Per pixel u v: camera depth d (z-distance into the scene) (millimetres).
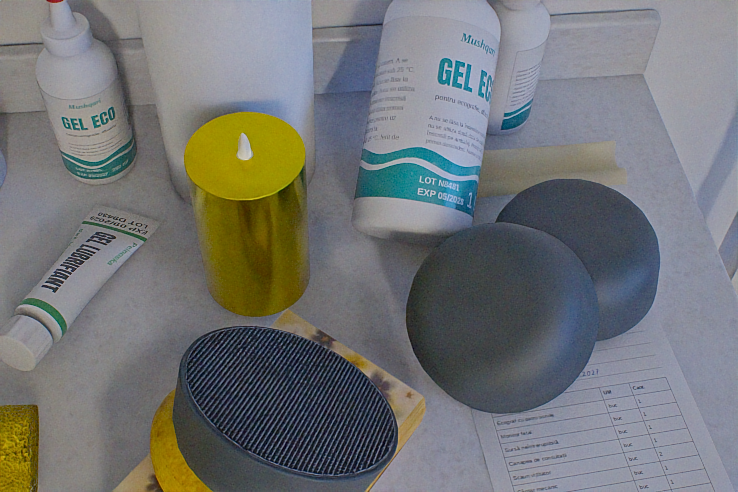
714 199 1016
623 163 773
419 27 654
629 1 794
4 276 692
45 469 602
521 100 758
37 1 730
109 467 603
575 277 593
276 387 521
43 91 679
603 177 750
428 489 599
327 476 476
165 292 686
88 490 594
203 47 596
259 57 611
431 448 616
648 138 791
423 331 607
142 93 790
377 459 502
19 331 613
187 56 605
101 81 674
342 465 487
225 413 484
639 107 813
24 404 629
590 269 631
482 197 748
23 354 616
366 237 721
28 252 705
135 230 711
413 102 647
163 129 692
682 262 713
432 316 605
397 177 643
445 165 644
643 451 617
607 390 644
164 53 615
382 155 651
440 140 644
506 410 614
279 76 633
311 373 544
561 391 607
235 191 580
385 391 594
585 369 654
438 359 600
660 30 823
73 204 734
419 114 645
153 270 698
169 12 583
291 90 652
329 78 800
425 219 638
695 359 661
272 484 471
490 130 781
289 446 483
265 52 610
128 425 621
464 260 604
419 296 614
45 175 752
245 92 628
